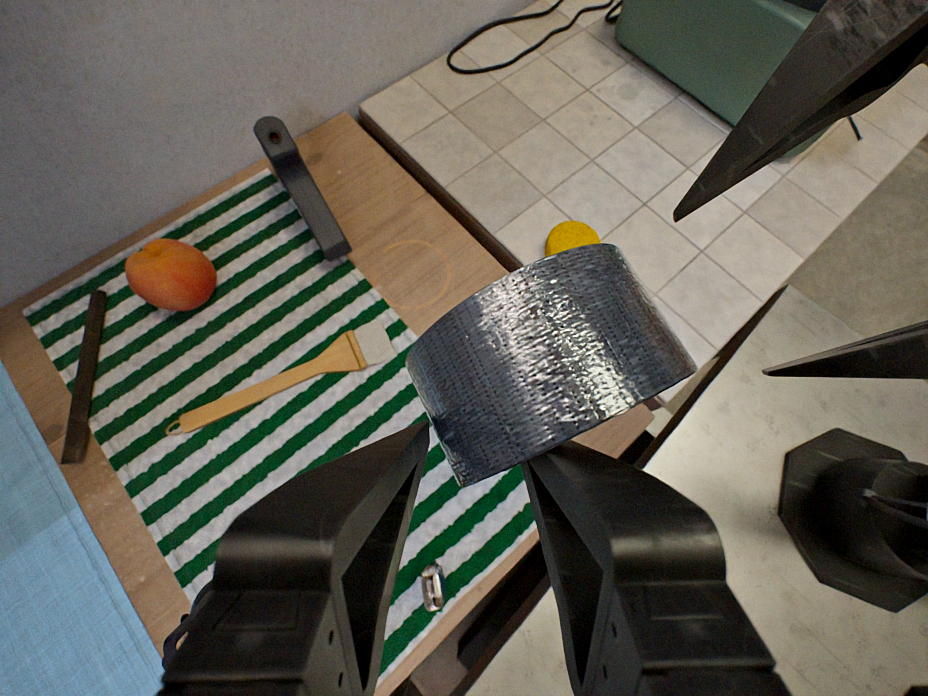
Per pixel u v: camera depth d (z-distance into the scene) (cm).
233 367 45.7
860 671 46.1
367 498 8.0
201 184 53.7
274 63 49.0
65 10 34.7
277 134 41.6
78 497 41.1
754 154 11.5
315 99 55.9
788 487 51.8
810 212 56.4
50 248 47.1
